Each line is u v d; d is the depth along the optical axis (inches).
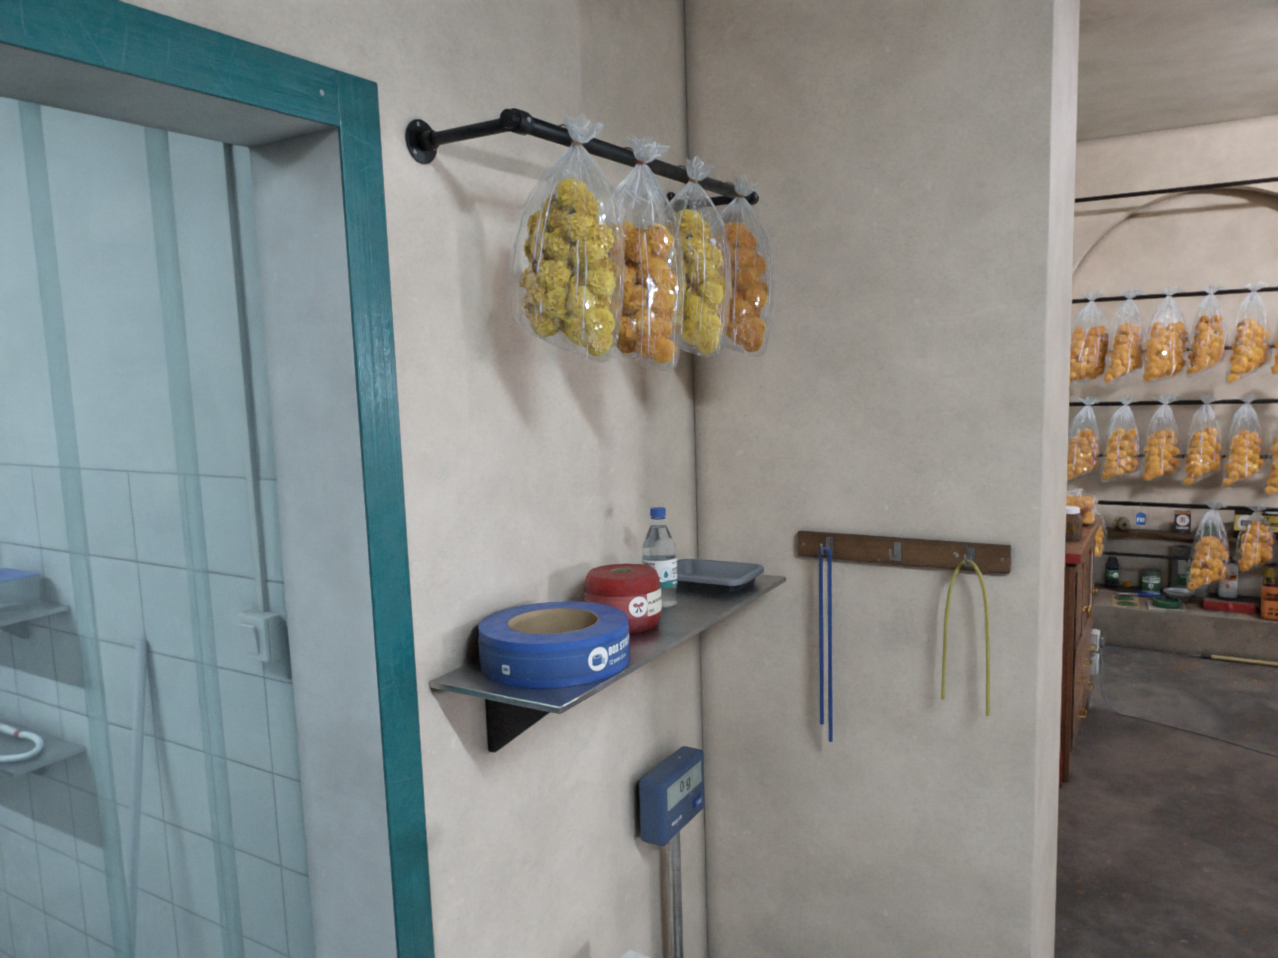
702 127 87.53
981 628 80.11
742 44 84.49
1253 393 216.96
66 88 43.92
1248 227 213.42
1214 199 216.08
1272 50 158.07
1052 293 76.73
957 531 80.11
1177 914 114.98
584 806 77.41
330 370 55.44
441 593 61.46
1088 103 188.72
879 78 78.67
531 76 67.64
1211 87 179.86
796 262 84.48
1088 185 223.48
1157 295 207.68
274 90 48.68
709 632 94.12
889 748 85.80
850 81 79.94
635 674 83.88
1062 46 76.33
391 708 57.61
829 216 82.38
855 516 84.65
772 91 83.60
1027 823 80.20
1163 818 138.30
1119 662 206.76
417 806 59.93
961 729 82.12
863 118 79.78
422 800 60.31
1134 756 159.41
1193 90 181.58
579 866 77.10
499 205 65.08
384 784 57.66
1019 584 78.03
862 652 85.97
